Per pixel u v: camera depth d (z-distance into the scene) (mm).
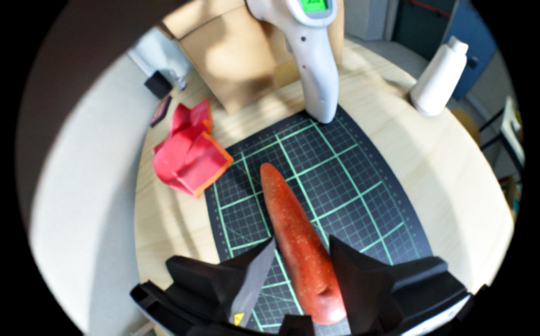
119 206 201
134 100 346
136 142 323
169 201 186
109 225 157
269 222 131
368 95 161
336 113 161
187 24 87
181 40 101
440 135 100
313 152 149
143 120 377
